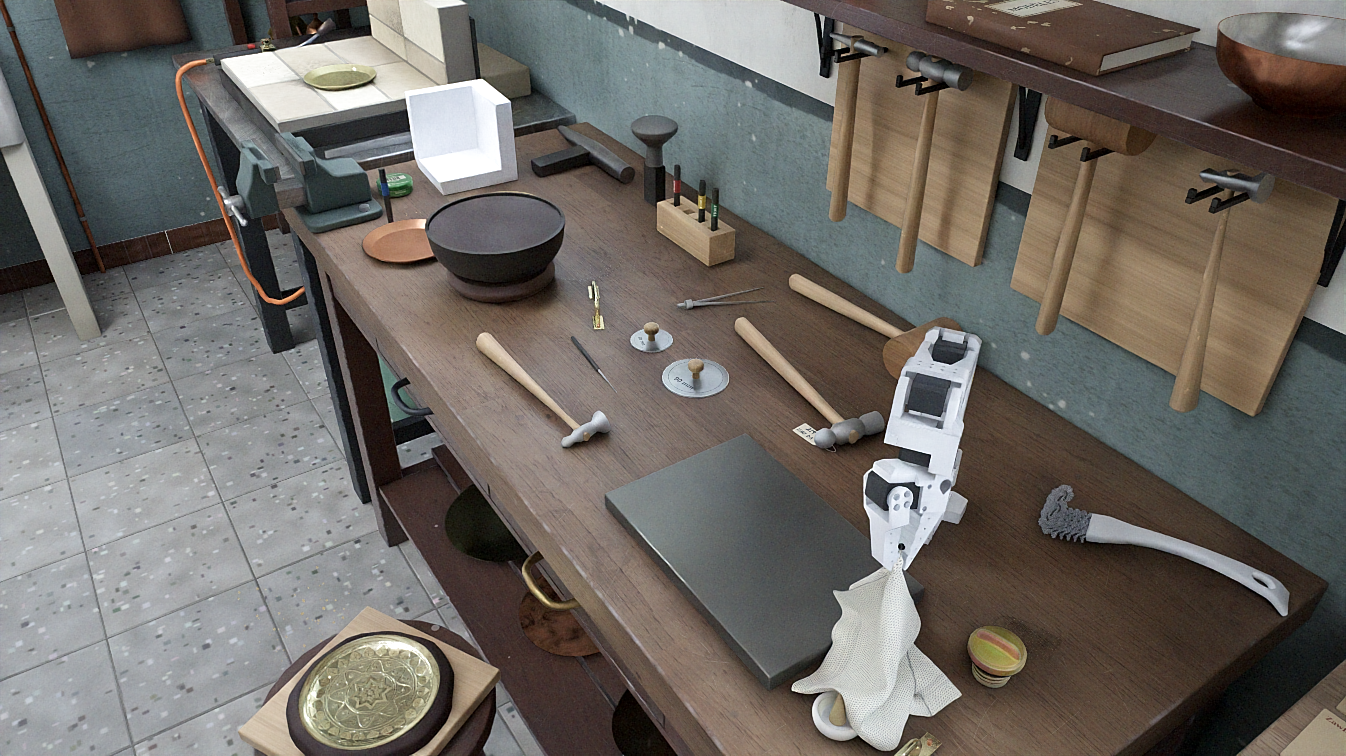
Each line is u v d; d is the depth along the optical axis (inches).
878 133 52.98
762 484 43.58
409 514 80.89
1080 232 44.25
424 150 72.16
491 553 76.65
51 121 117.16
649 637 37.48
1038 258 46.68
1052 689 35.72
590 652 68.89
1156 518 43.18
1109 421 47.02
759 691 35.51
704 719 34.53
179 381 108.55
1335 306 36.65
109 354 112.77
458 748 49.37
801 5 44.15
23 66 112.34
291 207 67.30
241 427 101.97
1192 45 37.26
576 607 45.44
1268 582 39.19
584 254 62.71
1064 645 37.37
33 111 115.63
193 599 82.77
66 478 95.31
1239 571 39.06
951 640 37.51
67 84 116.24
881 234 56.25
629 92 74.82
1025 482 45.06
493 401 49.73
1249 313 38.87
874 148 53.60
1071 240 42.54
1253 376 39.57
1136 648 37.29
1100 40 34.97
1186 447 43.93
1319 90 29.11
